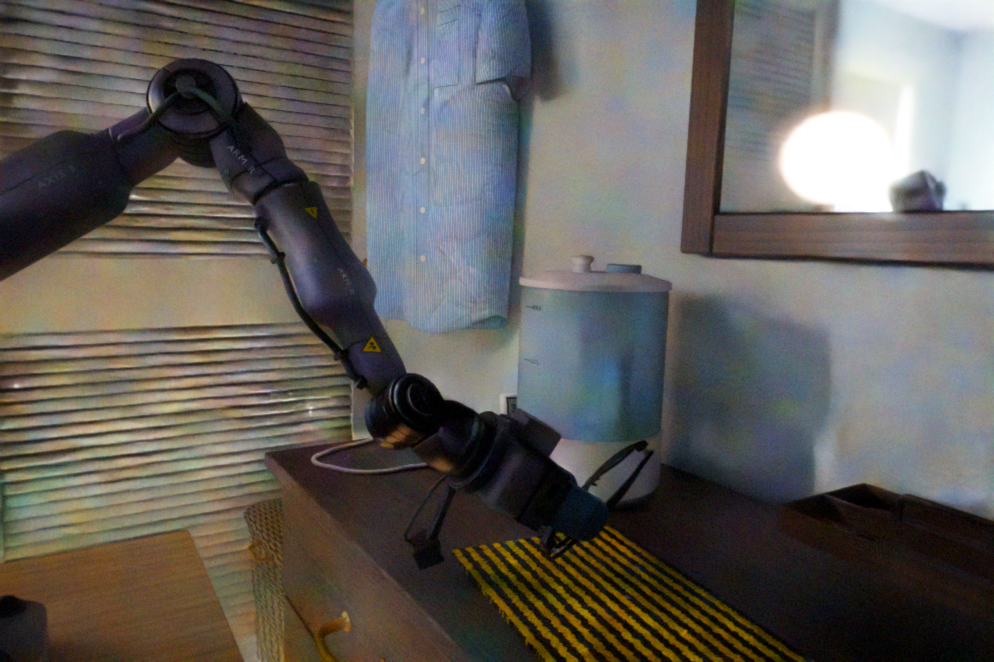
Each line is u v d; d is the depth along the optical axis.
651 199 0.963
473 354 1.384
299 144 1.563
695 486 0.854
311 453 0.937
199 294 1.486
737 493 0.834
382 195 1.433
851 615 0.565
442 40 1.189
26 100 1.292
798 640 0.527
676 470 0.912
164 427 1.495
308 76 1.553
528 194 1.204
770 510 0.784
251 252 1.535
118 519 1.466
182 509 1.532
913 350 0.682
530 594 0.575
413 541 0.595
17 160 0.526
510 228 1.211
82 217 0.540
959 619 0.564
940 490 0.667
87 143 0.542
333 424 1.690
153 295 1.439
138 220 1.412
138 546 0.866
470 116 1.162
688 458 0.929
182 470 1.529
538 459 0.547
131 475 1.462
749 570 0.638
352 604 0.724
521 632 0.519
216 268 1.498
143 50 1.376
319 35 1.564
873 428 0.719
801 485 0.791
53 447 1.379
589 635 0.518
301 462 0.900
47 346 1.365
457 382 1.443
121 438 1.443
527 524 0.552
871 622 0.555
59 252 1.357
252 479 1.600
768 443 0.825
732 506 0.792
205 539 1.566
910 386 0.686
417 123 1.331
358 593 0.708
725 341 0.870
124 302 1.412
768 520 0.755
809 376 0.776
